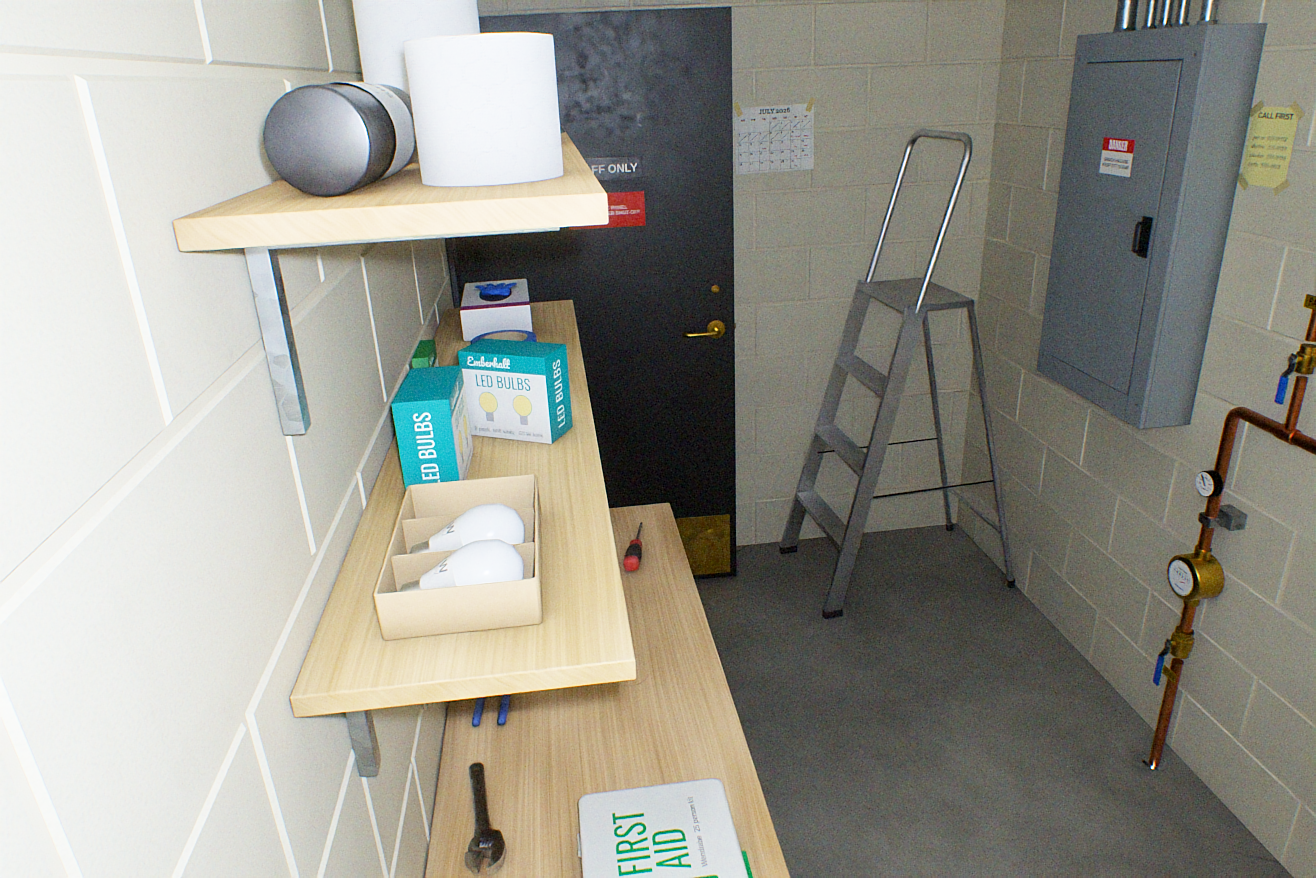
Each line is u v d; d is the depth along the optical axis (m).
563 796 1.219
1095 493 2.700
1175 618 2.378
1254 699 2.112
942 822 2.240
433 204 0.545
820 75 2.968
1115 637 2.658
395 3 0.799
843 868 2.123
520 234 2.824
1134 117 2.147
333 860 0.744
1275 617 2.026
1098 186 2.315
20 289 0.375
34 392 0.379
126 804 0.423
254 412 0.653
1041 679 2.747
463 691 0.681
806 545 3.596
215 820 0.522
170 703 0.479
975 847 2.162
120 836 0.415
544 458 1.071
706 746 1.300
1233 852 2.107
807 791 2.360
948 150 3.119
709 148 2.779
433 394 0.958
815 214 3.144
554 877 1.094
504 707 1.381
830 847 2.183
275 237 0.539
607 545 0.863
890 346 3.376
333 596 0.796
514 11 2.777
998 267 3.173
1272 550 2.020
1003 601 3.158
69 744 0.381
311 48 0.910
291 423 0.705
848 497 3.597
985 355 3.330
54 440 0.391
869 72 2.988
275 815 0.627
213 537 0.558
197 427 0.548
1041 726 2.550
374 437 1.064
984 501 3.448
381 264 1.194
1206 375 2.185
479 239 2.817
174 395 0.519
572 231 2.836
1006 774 2.383
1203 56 1.907
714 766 1.261
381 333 1.155
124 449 0.453
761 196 3.094
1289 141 1.870
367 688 0.671
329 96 0.575
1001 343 3.201
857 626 3.056
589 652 0.702
